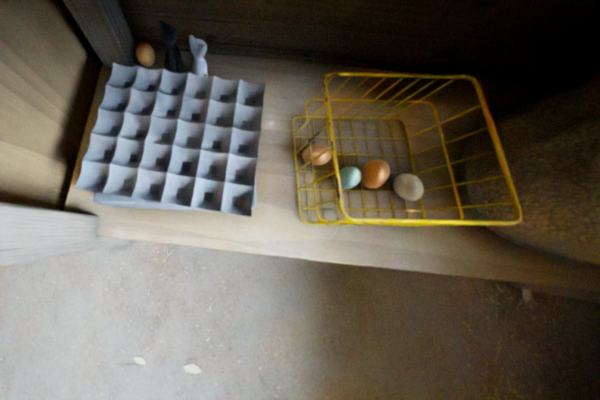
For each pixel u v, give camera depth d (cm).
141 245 59.6
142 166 33.1
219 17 43.8
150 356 53.4
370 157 43.9
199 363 53.0
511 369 52.3
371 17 40.4
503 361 52.8
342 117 45.6
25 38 34.8
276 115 46.6
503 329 54.4
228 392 51.6
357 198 42.3
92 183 34.2
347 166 43.9
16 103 34.5
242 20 43.9
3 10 30.8
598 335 53.9
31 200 39.4
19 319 55.4
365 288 56.9
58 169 45.5
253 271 58.0
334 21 42.0
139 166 32.7
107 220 41.5
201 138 34.6
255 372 52.5
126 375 52.5
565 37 39.2
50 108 41.6
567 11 35.1
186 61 50.0
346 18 41.1
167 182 32.7
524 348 53.4
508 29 39.3
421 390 51.5
